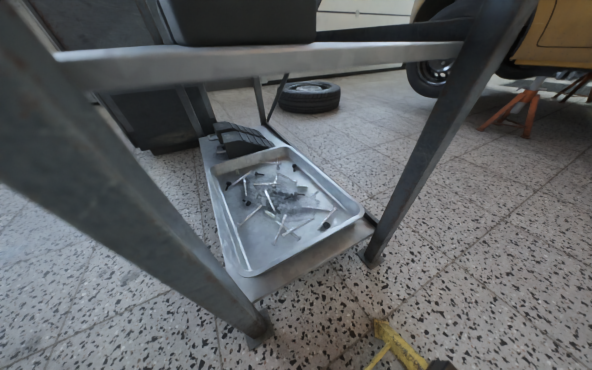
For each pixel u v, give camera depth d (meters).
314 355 0.343
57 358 0.345
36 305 0.417
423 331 0.368
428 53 0.164
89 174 0.073
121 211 0.088
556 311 0.391
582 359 0.333
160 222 0.102
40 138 0.061
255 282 0.342
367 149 0.980
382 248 0.435
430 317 0.386
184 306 0.410
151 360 0.341
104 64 0.077
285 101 1.446
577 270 0.458
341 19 2.390
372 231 0.428
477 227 0.567
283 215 0.468
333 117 1.394
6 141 0.058
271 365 0.333
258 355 0.344
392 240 0.535
